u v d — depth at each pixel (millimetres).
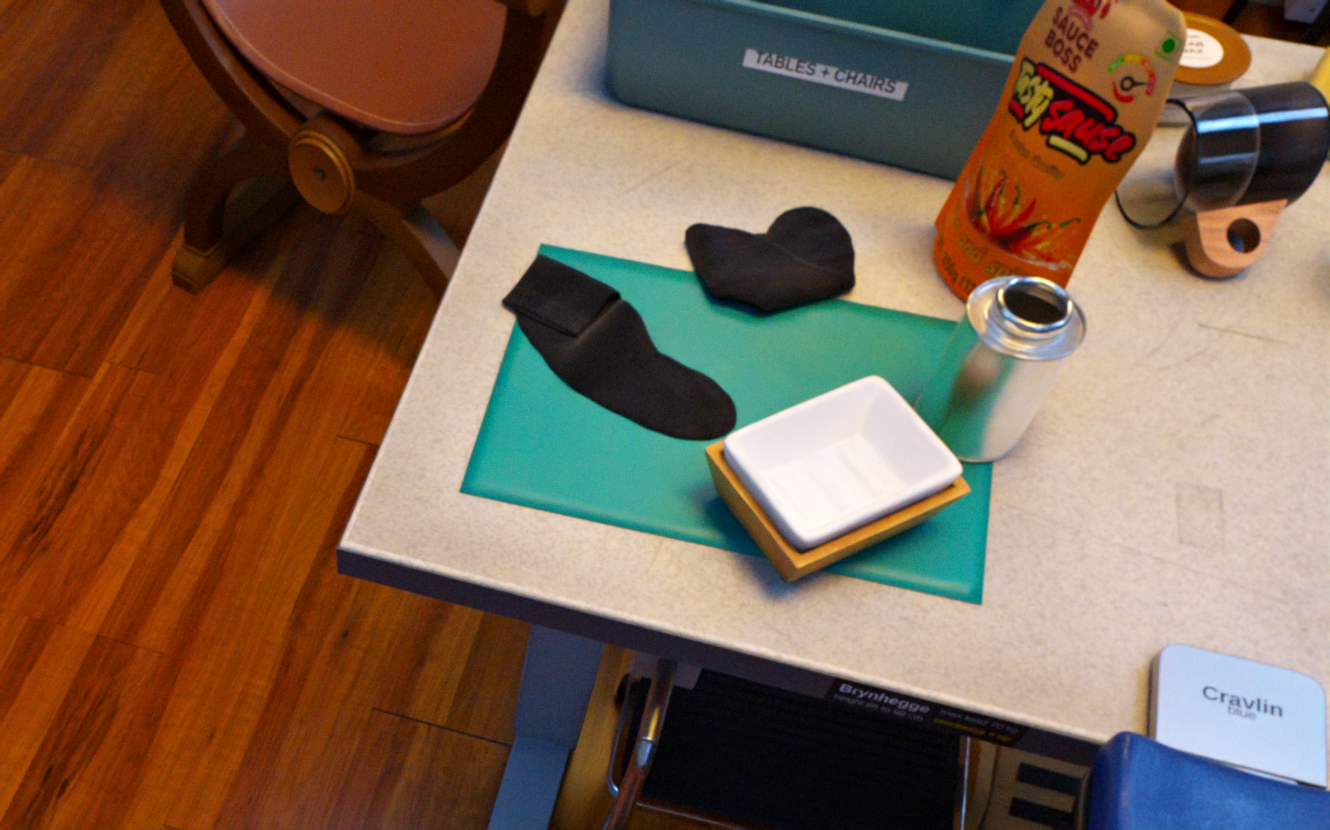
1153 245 858
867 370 805
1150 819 607
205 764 1525
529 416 790
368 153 1564
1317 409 789
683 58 879
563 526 751
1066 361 707
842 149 896
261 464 1742
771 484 734
